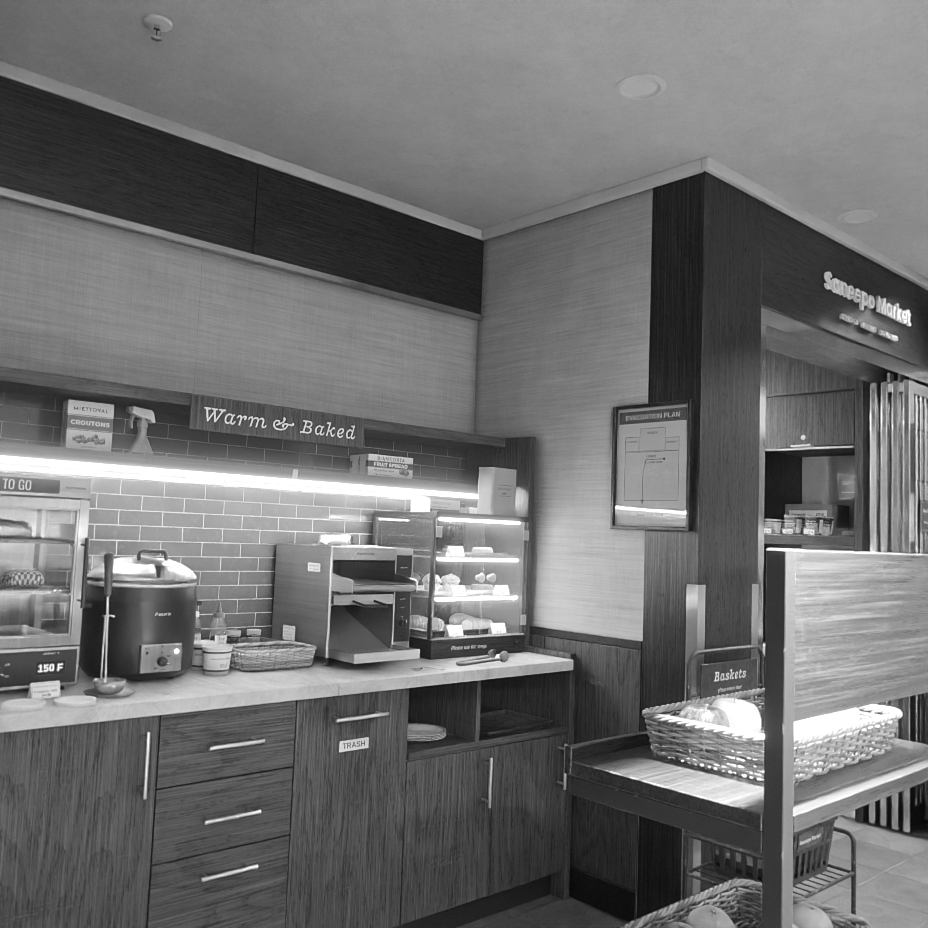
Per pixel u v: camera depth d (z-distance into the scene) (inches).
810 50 99.31
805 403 193.35
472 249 160.30
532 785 131.04
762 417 137.90
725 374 130.49
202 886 96.45
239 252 128.84
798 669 41.54
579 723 136.95
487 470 142.19
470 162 132.71
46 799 86.14
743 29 95.78
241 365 129.78
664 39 98.27
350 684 108.96
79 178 114.30
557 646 141.43
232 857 98.90
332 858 107.59
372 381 145.51
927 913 134.64
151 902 92.67
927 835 171.83
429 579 131.82
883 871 151.64
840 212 146.69
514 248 156.37
